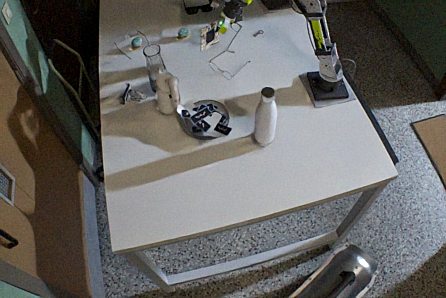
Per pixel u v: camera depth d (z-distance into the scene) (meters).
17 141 1.237
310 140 1.240
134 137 1.285
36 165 1.380
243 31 1.579
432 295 1.684
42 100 1.514
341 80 1.349
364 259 1.514
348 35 2.890
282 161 1.200
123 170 1.212
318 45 1.185
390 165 1.166
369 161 1.180
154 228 1.092
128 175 1.200
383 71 2.642
